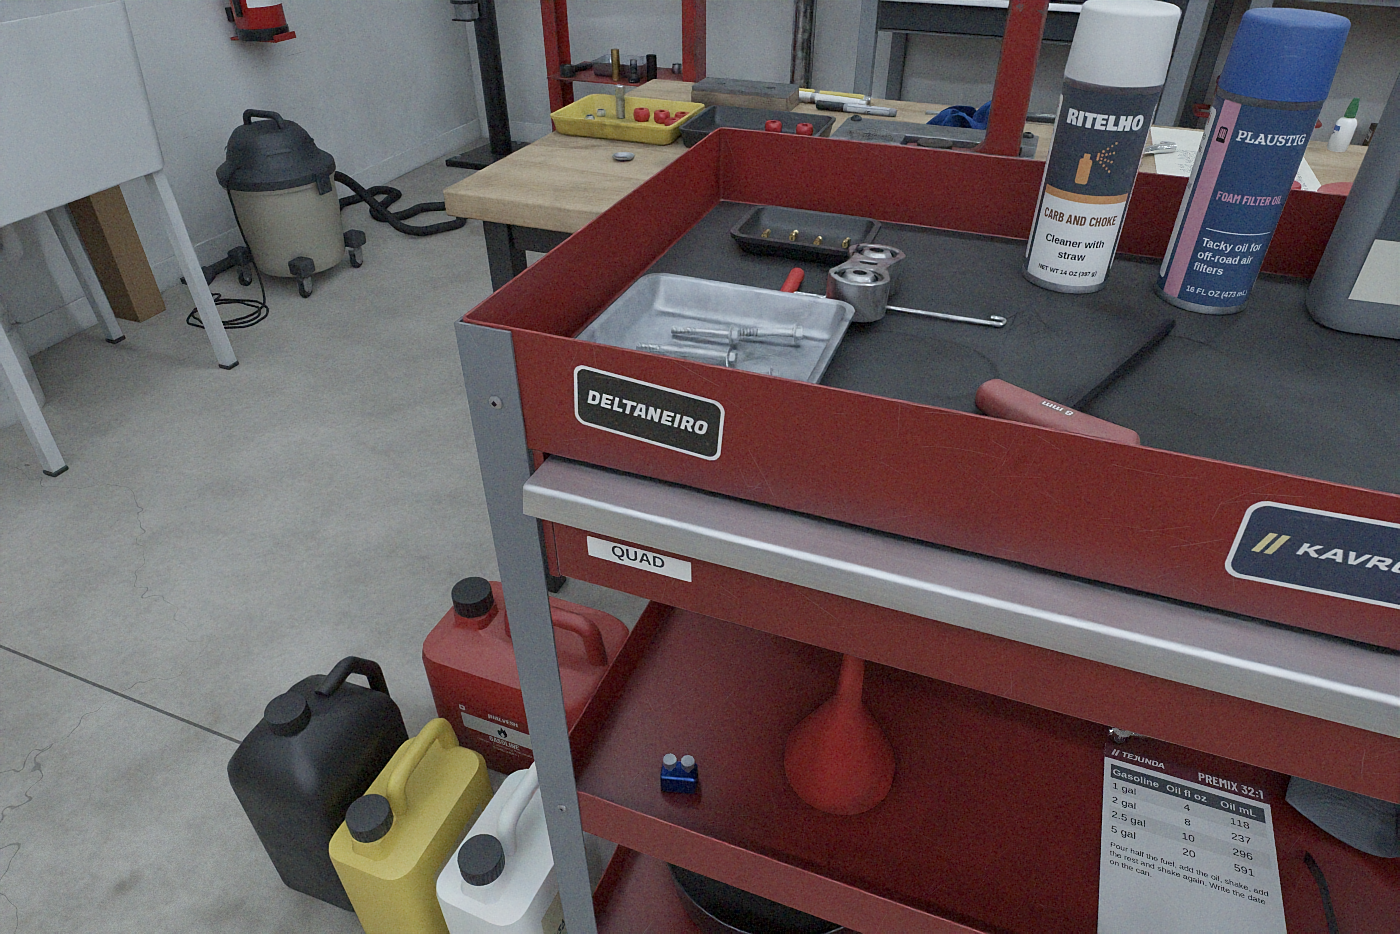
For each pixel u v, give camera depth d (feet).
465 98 12.604
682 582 1.767
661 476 1.637
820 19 10.571
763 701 2.846
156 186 6.427
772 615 1.725
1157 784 2.585
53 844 3.894
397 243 9.695
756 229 2.511
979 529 1.445
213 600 5.161
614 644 3.970
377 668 3.723
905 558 1.485
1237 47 1.855
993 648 1.567
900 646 1.647
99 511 5.844
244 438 6.556
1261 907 2.281
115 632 4.950
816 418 1.441
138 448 6.450
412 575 5.340
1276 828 2.470
